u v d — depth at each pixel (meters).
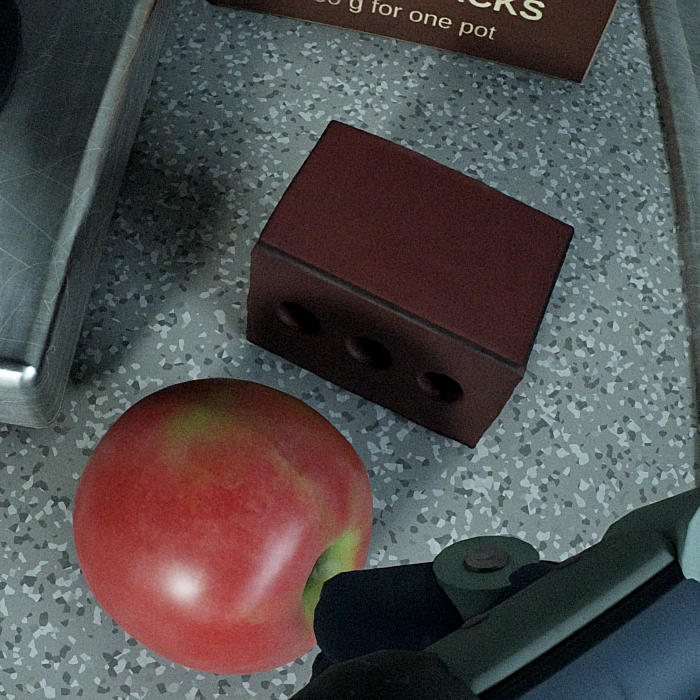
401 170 0.247
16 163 0.250
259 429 0.192
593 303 0.290
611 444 0.266
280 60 0.334
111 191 0.273
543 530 0.252
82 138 0.255
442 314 0.226
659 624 0.055
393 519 0.252
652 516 0.065
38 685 0.224
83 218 0.246
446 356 0.230
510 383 0.225
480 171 0.314
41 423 0.244
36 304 0.229
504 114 0.328
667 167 0.322
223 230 0.296
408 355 0.239
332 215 0.238
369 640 0.093
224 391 0.202
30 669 0.226
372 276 0.230
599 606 0.056
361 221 0.238
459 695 0.052
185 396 0.202
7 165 0.249
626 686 0.053
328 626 0.095
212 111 0.320
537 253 0.237
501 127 0.325
